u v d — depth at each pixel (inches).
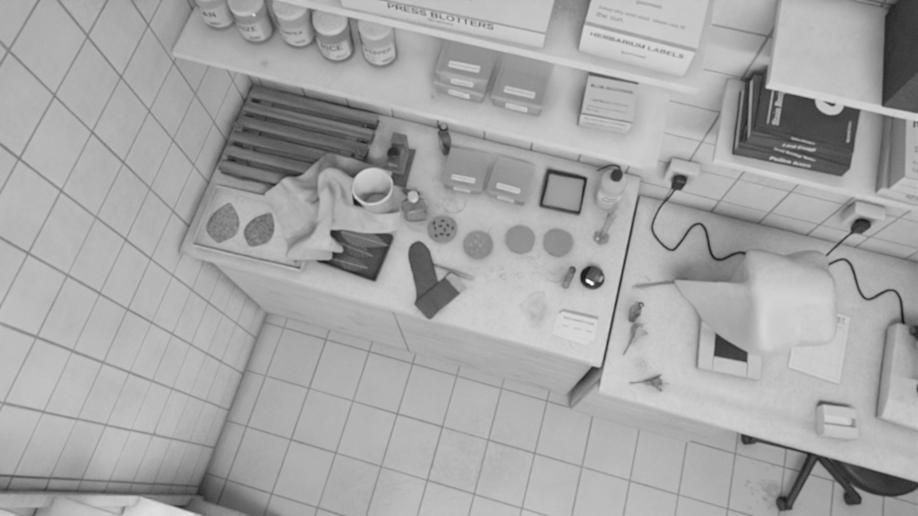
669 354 80.73
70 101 57.56
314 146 84.34
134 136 67.32
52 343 63.22
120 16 60.97
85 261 64.81
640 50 49.37
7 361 58.05
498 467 105.82
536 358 87.36
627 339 81.42
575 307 77.99
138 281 74.50
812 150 56.99
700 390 79.25
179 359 88.36
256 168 82.61
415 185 83.53
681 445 106.60
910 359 77.74
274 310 107.29
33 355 61.03
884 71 48.52
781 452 106.06
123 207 68.50
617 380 79.76
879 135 60.33
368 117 84.85
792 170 59.26
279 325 114.04
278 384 110.65
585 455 106.27
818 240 85.42
